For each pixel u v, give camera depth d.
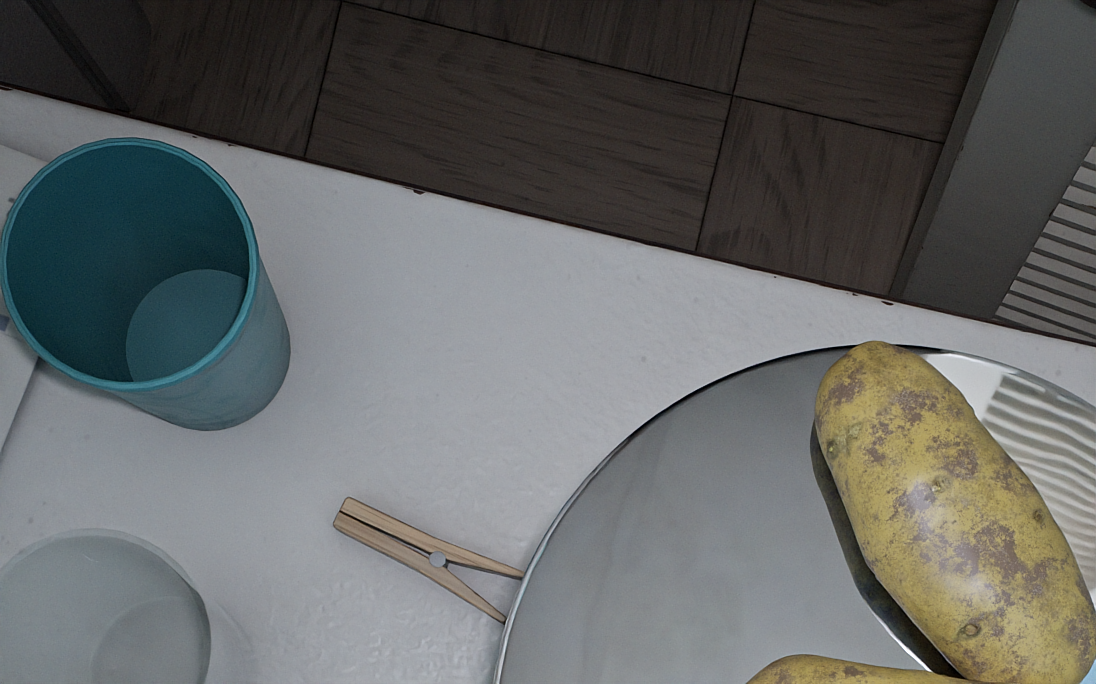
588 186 1.713
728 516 0.581
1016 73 0.881
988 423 0.585
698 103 1.718
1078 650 0.551
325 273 0.851
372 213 0.853
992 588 0.544
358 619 0.841
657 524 0.582
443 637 0.840
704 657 0.577
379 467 0.845
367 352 0.849
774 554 0.580
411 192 0.854
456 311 0.850
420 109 1.717
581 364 0.848
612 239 0.853
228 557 0.842
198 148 0.855
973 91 1.019
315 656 0.839
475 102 1.718
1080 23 0.818
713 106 1.718
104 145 0.732
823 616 0.577
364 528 0.833
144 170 0.753
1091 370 0.848
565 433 0.846
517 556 0.842
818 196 1.712
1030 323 1.209
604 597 0.581
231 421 0.832
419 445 0.846
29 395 0.848
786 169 1.713
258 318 0.755
